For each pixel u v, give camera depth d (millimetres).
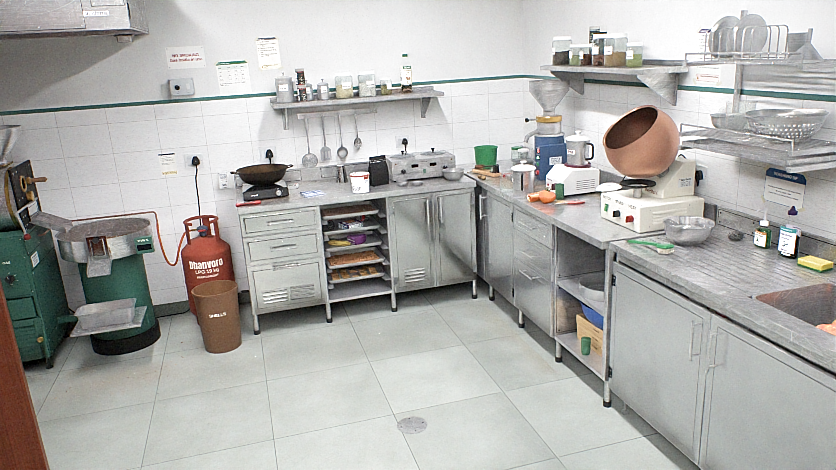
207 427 3218
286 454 2968
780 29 2617
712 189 3109
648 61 3432
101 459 3007
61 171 4209
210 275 4268
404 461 2872
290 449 3004
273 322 4424
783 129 2343
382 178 4371
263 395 3489
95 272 3739
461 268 4507
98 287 3948
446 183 4323
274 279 4144
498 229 4175
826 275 2401
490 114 4950
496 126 4990
